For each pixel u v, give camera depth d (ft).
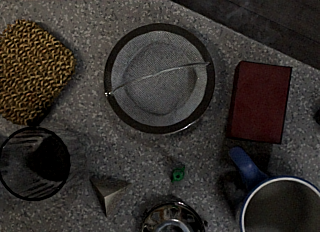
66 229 1.920
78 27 1.947
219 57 1.918
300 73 1.901
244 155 1.641
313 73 1.899
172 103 1.919
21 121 1.864
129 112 1.853
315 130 1.891
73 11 1.950
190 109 1.846
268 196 1.867
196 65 1.854
